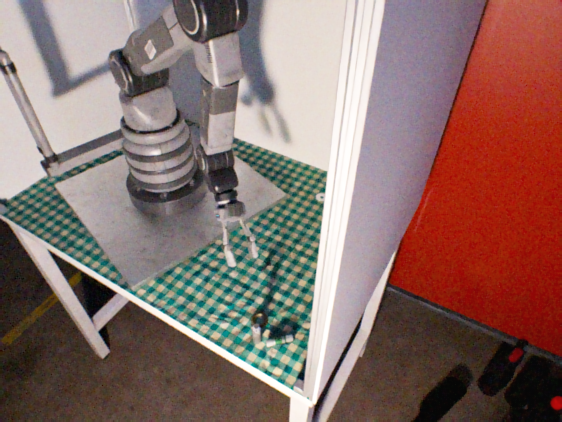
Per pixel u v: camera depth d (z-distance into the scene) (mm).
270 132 1210
